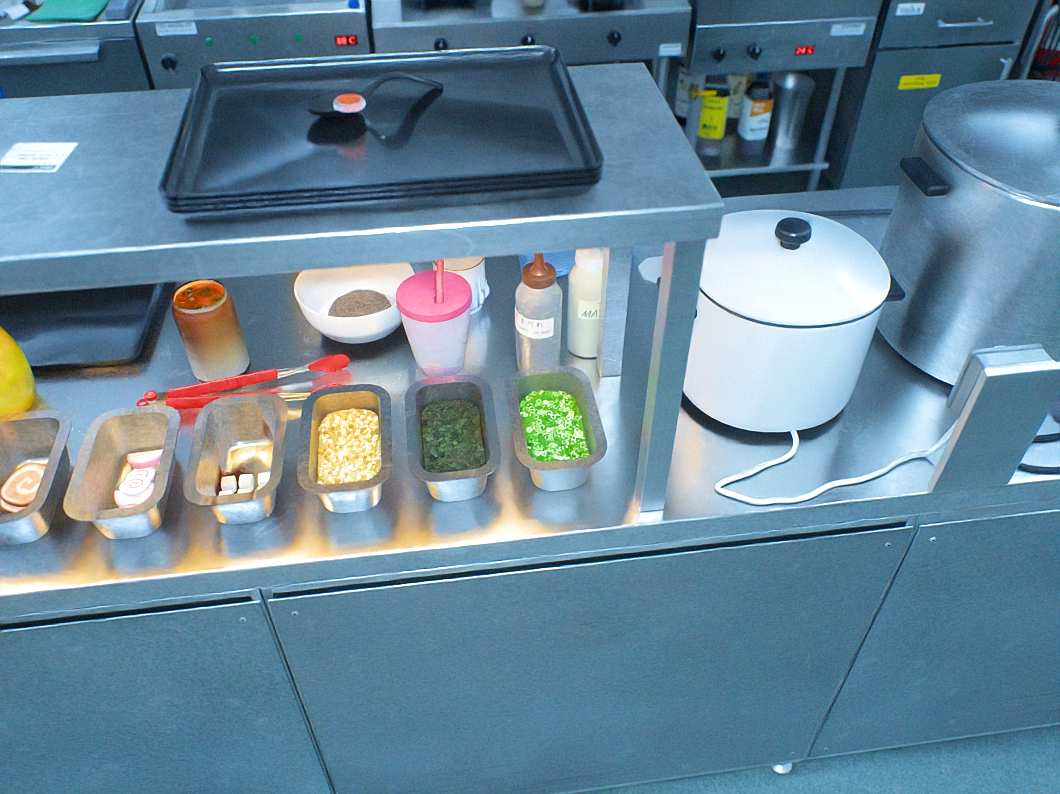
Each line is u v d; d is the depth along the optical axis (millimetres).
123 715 1139
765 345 1013
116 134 831
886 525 1109
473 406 1105
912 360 1201
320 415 1090
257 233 706
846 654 1296
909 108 2794
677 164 788
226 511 992
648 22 2492
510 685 1223
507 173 708
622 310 1130
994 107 1092
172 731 1183
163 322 1296
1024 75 2778
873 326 1039
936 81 2741
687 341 858
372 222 718
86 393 1183
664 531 1033
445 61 892
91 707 1116
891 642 1289
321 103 817
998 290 1060
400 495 1052
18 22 2297
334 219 721
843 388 1084
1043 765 1669
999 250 1033
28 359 1229
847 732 1487
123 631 1016
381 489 1037
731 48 2578
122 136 828
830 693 1377
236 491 1055
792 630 1226
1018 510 1105
